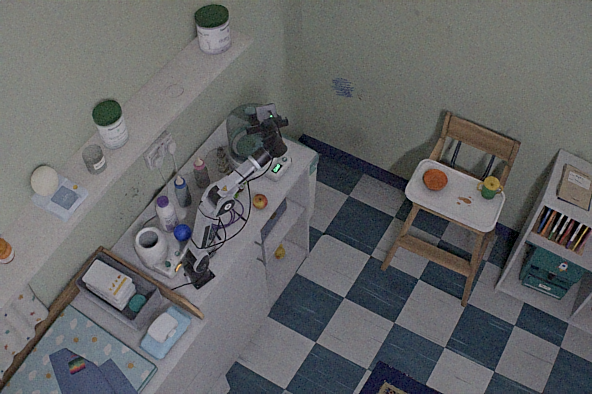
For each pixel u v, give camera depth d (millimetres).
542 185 2887
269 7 2622
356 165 3614
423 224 3409
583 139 2525
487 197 2553
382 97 3088
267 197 2437
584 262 2607
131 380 1933
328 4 2806
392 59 2854
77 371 1935
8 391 1879
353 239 3353
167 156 2424
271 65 2904
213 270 2237
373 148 3431
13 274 1603
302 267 3249
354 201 3508
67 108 1755
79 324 2055
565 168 2532
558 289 2921
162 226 2318
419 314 3072
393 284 3182
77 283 2103
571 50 2233
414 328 3025
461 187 2607
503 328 3006
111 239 2297
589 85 2300
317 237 3363
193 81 2069
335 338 3000
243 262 2387
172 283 2202
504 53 2453
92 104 1859
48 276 2005
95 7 1660
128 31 1856
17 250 1653
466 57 2592
